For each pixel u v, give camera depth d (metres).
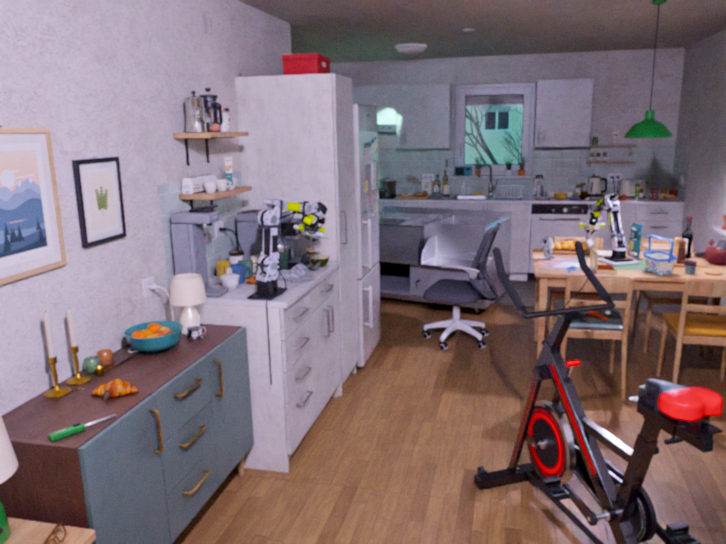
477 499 2.885
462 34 5.251
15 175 2.074
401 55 6.718
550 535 2.623
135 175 2.760
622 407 3.787
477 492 2.940
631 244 4.481
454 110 7.183
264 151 3.756
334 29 4.852
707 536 2.598
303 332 3.236
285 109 3.666
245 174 3.818
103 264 2.565
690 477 3.030
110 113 2.575
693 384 4.098
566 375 2.631
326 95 3.592
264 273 3.021
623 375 3.855
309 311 3.321
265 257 3.029
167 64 2.979
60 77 2.286
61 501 1.913
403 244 5.835
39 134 2.171
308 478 3.084
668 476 3.042
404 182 7.485
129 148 2.710
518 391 4.042
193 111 3.023
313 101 3.617
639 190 6.651
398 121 6.991
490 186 7.127
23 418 2.049
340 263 3.815
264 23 4.093
